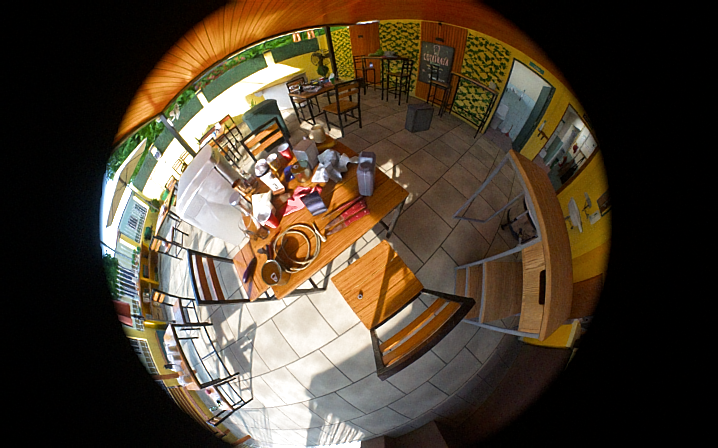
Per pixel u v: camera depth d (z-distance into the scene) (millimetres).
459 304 391
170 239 1125
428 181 1566
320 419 527
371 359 910
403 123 2104
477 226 1291
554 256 212
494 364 577
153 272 1141
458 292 1012
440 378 703
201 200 797
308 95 1484
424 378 742
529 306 262
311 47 2477
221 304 541
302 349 974
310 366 893
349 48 2361
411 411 532
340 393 743
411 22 796
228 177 953
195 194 719
